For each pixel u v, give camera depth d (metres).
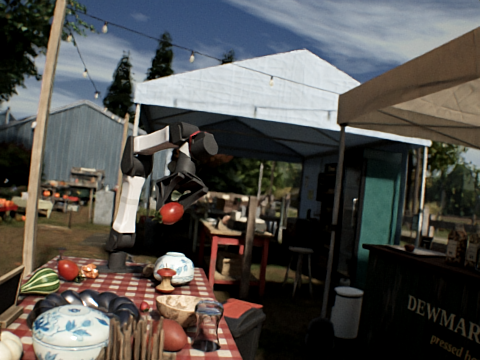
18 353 0.526
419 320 2.095
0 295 0.664
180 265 1.139
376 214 4.911
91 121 17.999
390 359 2.310
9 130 17.203
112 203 9.354
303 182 8.900
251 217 4.120
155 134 1.144
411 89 2.049
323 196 6.803
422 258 2.204
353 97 2.739
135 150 1.191
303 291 4.761
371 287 2.676
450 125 3.213
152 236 6.786
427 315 2.034
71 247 5.931
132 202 1.223
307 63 4.188
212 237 4.266
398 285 2.355
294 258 7.372
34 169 3.008
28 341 0.626
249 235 4.116
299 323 3.482
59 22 3.037
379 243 4.923
